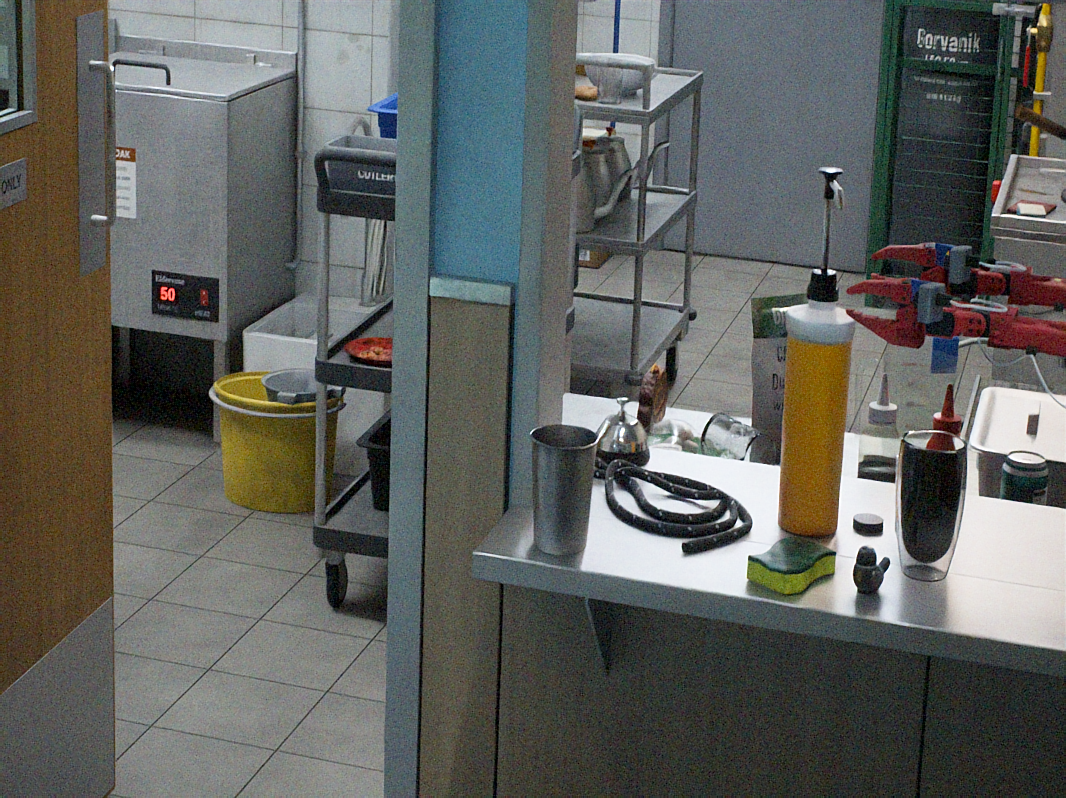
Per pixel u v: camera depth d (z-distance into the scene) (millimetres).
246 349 6092
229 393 5897
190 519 5696
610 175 6657
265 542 5568
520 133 2680
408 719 2868
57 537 3880
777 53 8590
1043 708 2612
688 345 7549
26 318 3685
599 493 2839
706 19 8646
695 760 2762
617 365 6456
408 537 2813
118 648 4901
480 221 2719
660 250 8890
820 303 2680
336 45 6358
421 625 2839
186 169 5996
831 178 2644
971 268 2690
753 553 2661
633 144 8839
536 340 2725
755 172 8714
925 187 8043
